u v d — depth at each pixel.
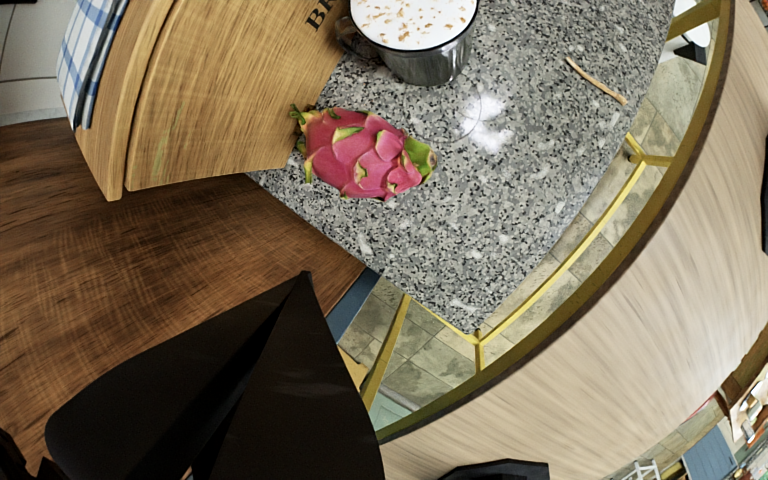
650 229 0.159
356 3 0.132
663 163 0.542
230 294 0.182
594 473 0.231
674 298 0.150
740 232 0.091
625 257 0.179
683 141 0.138
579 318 0.197
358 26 0.139
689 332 0.143
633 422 0.190
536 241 0.229
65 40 0.079
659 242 0.150
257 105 0.182
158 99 0.104
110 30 0.071
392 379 1.479
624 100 0.154
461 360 1.301
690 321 0.142
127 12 0.070
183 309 0.147
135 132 0.103
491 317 1.187
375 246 0.282
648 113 0.678
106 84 0.087
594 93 0.170
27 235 0.081
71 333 0.078
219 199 0.268
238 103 0.163
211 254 0.201
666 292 0.154
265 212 0.301
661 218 0.148
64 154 0.149
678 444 0.806
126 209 0.172
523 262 0.238
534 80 0.189
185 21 0.085
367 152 0.183
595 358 0.197
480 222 0.242
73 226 0.120
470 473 0.287
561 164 0.202
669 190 0.148
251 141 0.204
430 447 0.300
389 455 0.332
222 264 0.200
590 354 0.198
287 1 0.129
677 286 0.147
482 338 1.106
